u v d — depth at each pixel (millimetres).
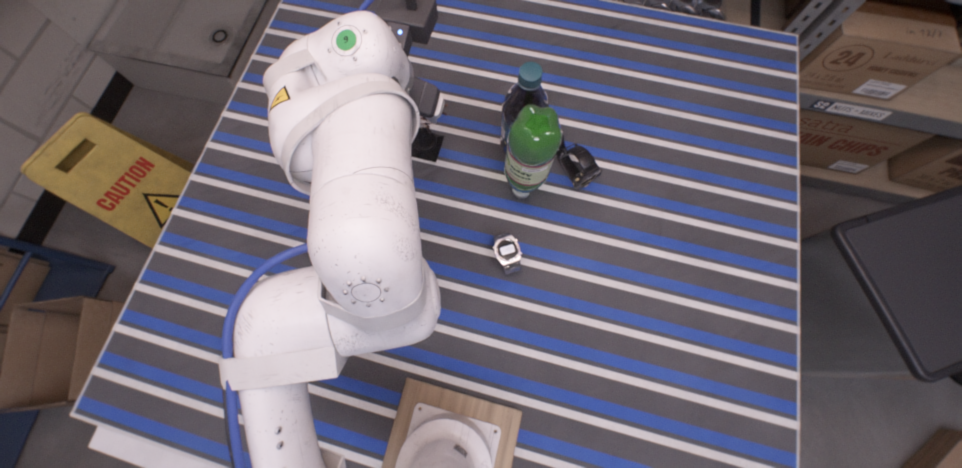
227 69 1570
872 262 882
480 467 542
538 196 756
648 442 621
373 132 325
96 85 1704
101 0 1646
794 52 845
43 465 1360
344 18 407
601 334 674
